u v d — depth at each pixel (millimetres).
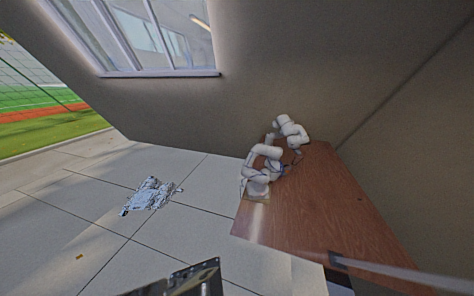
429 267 544
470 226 469
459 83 585
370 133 1023
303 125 1315
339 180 833
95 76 1543
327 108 1109
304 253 493
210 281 826
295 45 834
